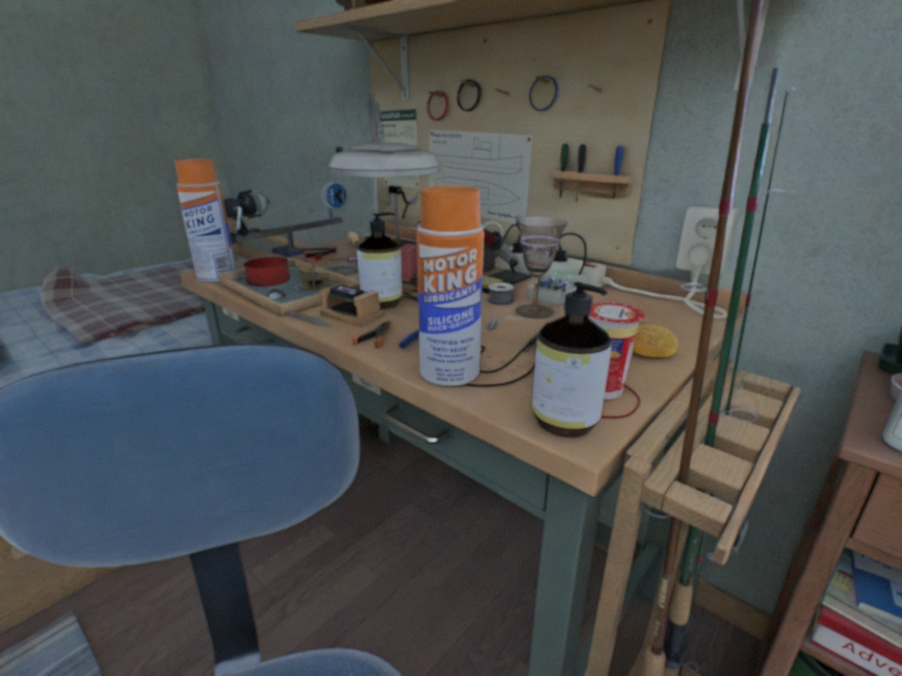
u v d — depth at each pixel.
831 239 0.800
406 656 1.055
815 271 0.827
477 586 1.212
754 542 1.040
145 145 1.861
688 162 0.905
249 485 0.542
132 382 0.461
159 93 1.849
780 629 0.696
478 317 0.628
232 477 0.528
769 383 0.694
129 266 1.930
